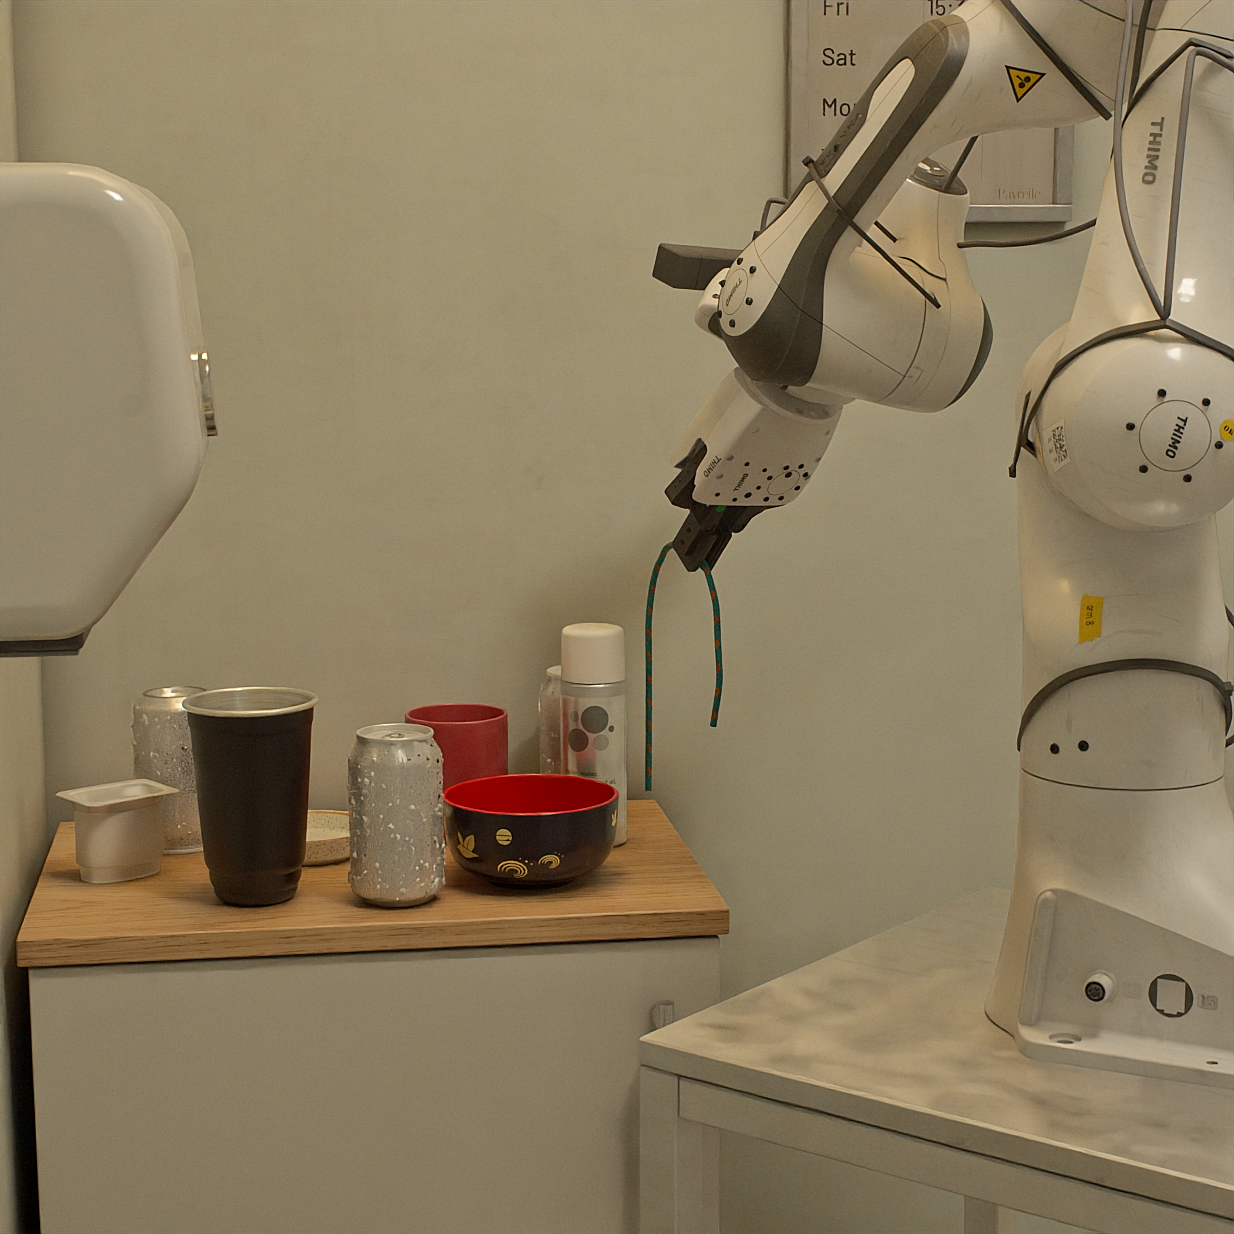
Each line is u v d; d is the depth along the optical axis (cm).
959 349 152.8
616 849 182.6
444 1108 166.3
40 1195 163.1
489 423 193.1
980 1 142.5
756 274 149.4
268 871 165.9
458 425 192.7
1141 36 128.4
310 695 169.0
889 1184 208.6
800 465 172.7
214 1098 163.8
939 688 202.1
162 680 192.5
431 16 187.4
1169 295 115.3
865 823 203.1
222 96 186.1
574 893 170.2
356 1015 164.3
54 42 183.6
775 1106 123.7
